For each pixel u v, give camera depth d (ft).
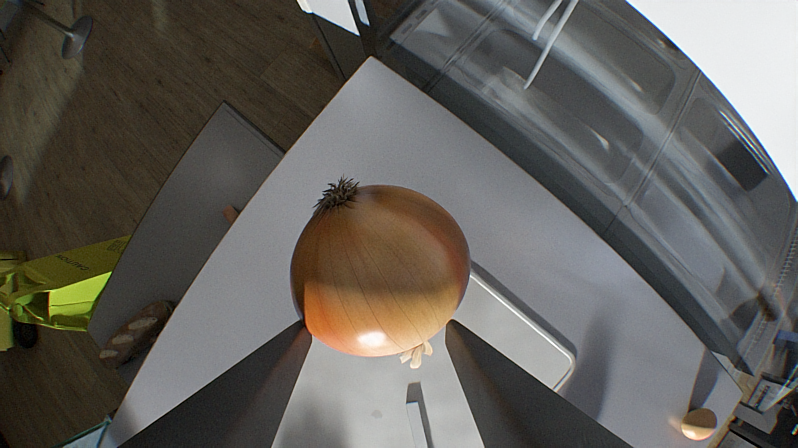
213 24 5.119
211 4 5.154
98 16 5.434
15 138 5.508
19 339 4.557
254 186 2.183
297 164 1.368
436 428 1.272
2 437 5.159
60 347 5.079
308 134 1.371
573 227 1.280
